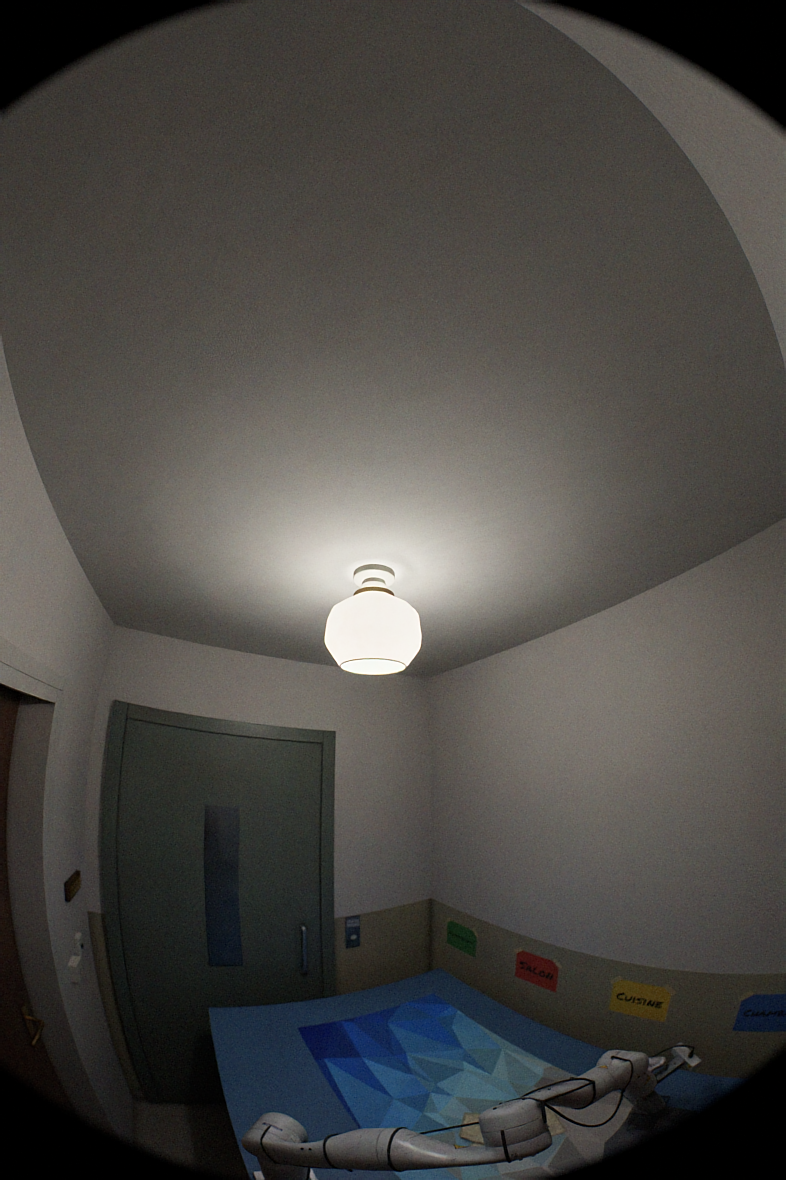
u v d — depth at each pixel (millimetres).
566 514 612
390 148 143
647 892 586
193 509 599
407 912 1248
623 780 815
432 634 1222
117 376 330
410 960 1117
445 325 316
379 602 689
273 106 94
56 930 389
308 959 943
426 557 764
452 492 574
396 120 116
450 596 942
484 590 910
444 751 1602
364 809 1412
